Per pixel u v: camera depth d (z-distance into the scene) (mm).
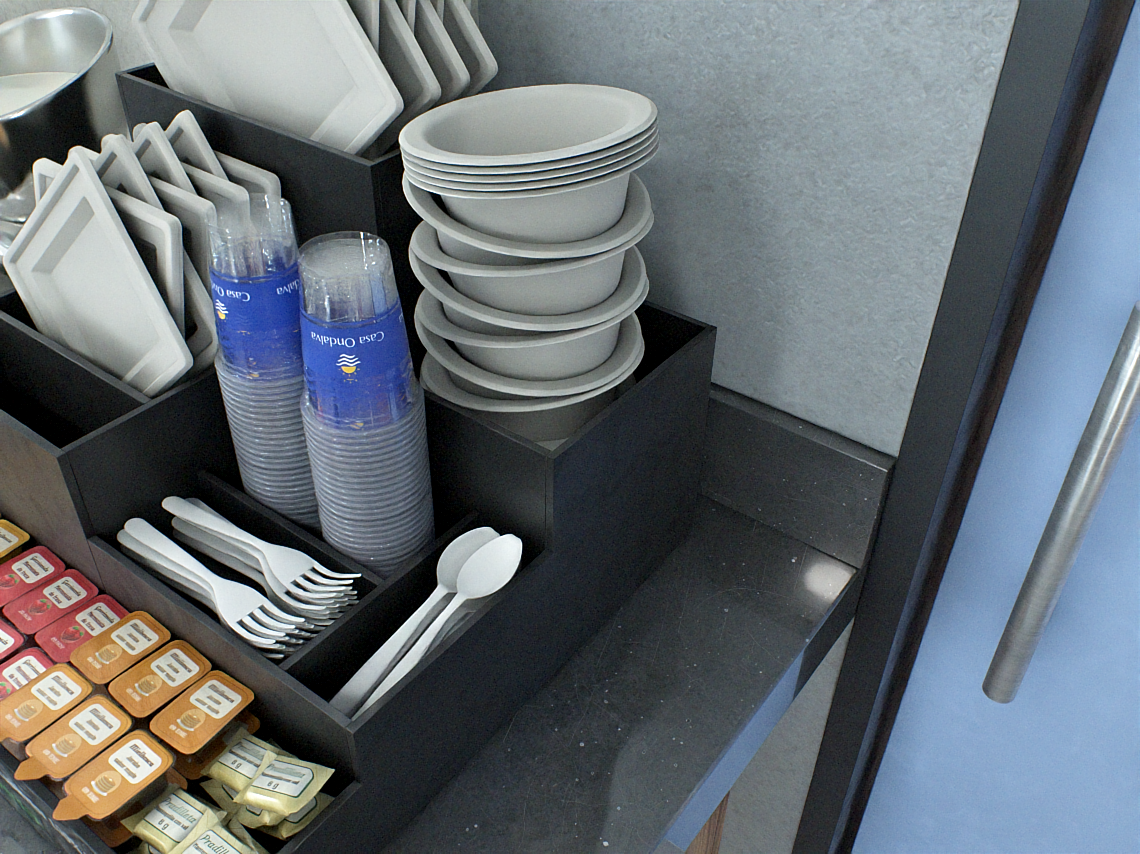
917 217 651
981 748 918
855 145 653
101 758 554
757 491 827
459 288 634
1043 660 831
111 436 627
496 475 636
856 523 781
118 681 595
